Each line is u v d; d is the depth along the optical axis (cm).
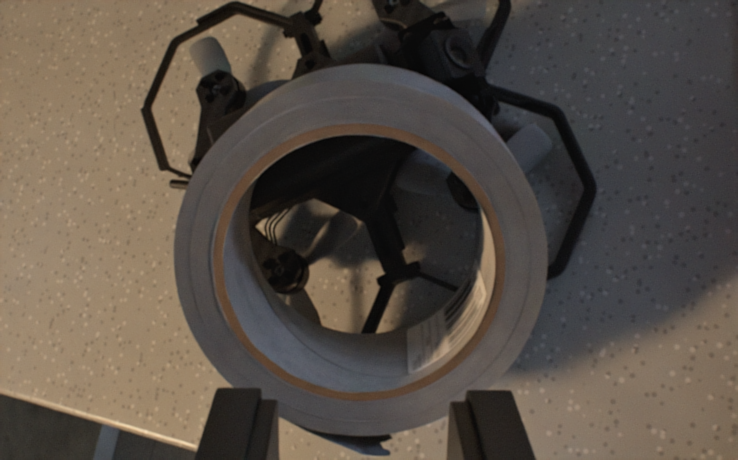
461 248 31.1
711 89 29.0
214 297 25.2
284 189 29.2
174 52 35.2
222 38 37.8
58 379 36.9
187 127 37.4
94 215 38.3
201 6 38.6
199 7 38.7
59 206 39.2
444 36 27.9
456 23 33.3
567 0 31.7
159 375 34.9
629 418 27.5
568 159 30.3
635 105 29.8
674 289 27.9
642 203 29.0
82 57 40.8
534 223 24.0
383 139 28.2
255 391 9.8
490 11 32.9
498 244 24.2
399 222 32.3
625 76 30.2
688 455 26.6
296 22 33.0
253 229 31.0
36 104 41.3
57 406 36.6
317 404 26.0
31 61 42.1
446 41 27.7
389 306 31.7
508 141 30.1
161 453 140.1
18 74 42.3
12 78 42.4
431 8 32.1
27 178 40.4
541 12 32.0
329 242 31.6
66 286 37.9
